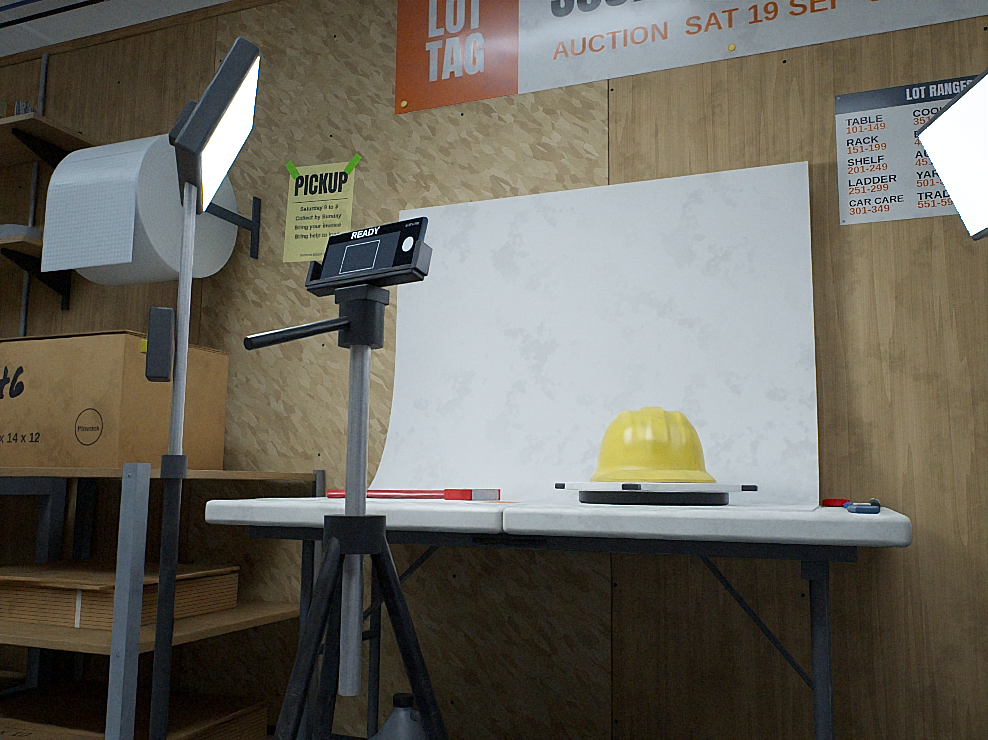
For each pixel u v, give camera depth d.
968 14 1.838
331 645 0.980
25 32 4.107
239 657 2.325
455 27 2.315
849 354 1.845
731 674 1.853
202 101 1.250
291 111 2.492
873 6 1.914
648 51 2.100
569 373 1.998
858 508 1.236
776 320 1.843
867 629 1.766
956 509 1.733
